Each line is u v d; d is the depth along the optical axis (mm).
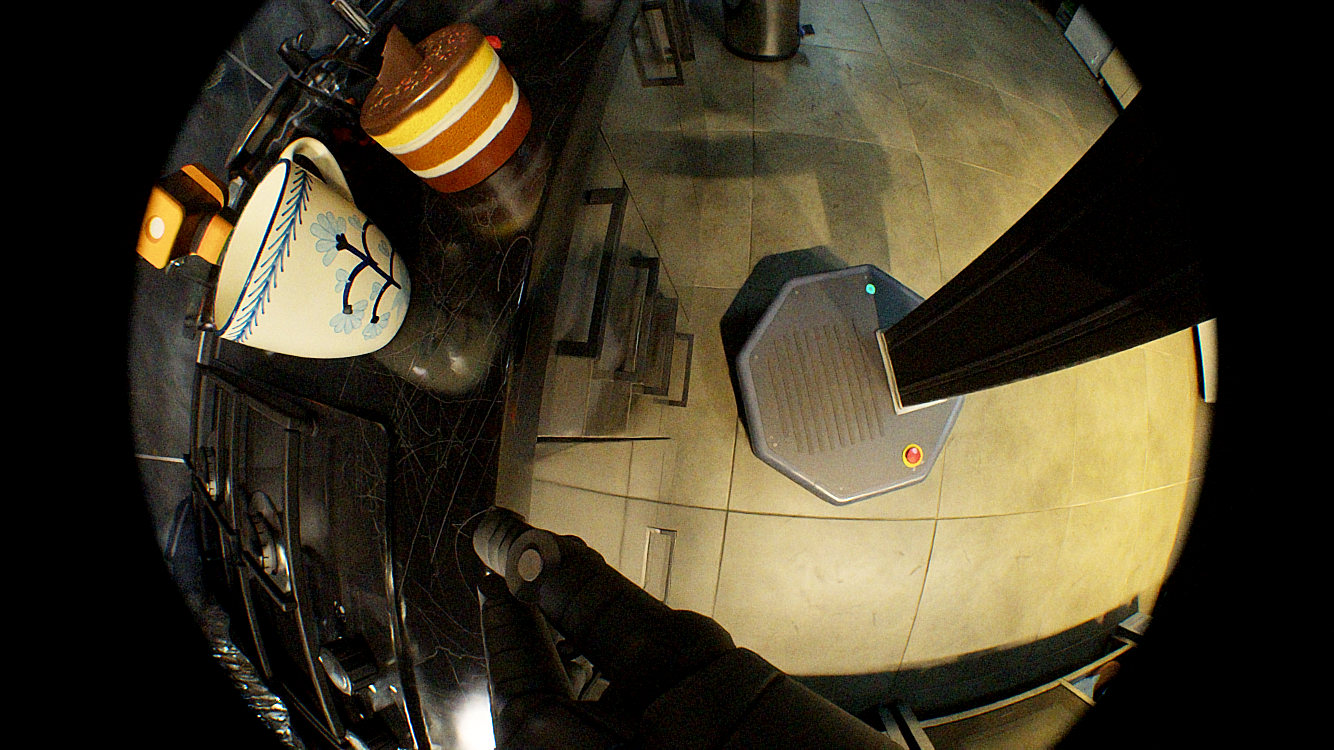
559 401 305
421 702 146
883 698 758
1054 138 963
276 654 165
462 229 196
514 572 71
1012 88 1040
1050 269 244
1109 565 631
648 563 699
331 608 160
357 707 143
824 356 760
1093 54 836
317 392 200
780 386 766
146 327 158
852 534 900
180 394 226
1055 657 609
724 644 51
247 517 164
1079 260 200
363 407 188
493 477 166
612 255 302
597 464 400
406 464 175
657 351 639
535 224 187
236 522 151
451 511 165
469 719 141
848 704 777
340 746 112
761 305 1057
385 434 172
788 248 1074
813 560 905
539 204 189
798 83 1191
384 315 169
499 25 250
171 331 207
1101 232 163
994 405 882
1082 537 706
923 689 736
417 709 145
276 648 166
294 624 165
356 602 158
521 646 62
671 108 579
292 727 102
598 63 216
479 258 189
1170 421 636
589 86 212
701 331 1072
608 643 53
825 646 842
